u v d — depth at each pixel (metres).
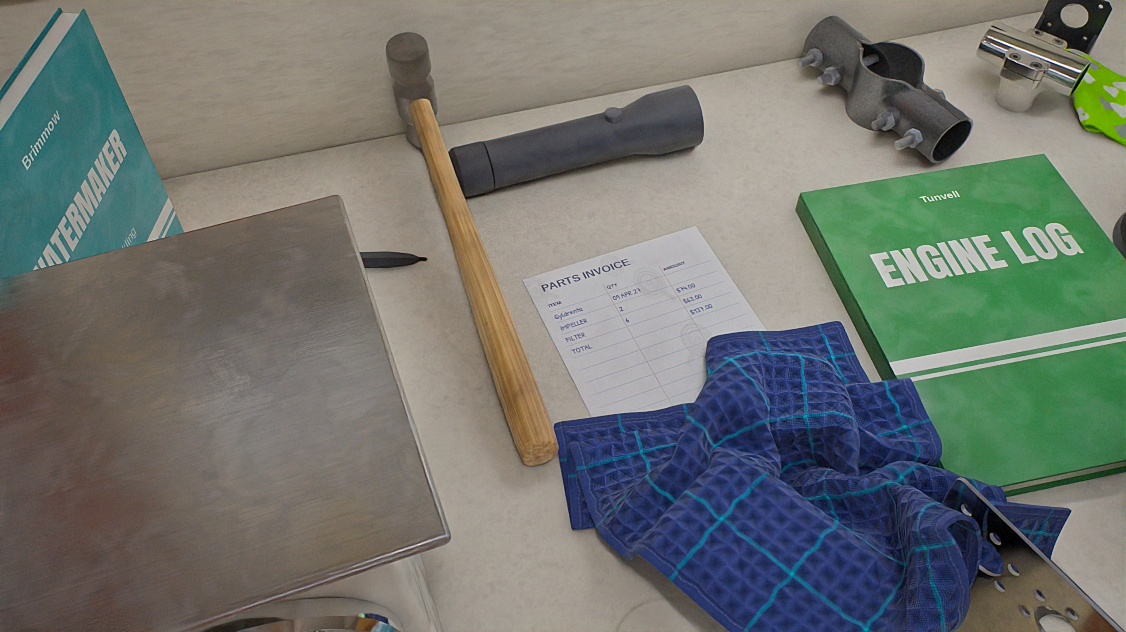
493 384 0.627
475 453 0.596
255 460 0.374
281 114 0.733
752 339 0.639
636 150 0.740
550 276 0.683
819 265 0.690
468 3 0.707
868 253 0.673
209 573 0.346
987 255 0.672
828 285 0.679
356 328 0.413
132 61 0.666
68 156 0.502
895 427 0.588
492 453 0.596
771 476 0.514
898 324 0.635
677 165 0.753
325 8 0.677
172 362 0.402
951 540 0.432
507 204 0.727
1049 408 0.595
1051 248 0.676
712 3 0.769
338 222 0.452
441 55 0.734
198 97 0.702
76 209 0.513
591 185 0.740
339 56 0.710
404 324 0.658
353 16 0.688
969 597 0.438
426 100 0.710
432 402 0.619
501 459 0.593
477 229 0.712
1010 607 0.461
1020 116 0.789
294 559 0.349
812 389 0.561
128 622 0.335
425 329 0.655
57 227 0.498
